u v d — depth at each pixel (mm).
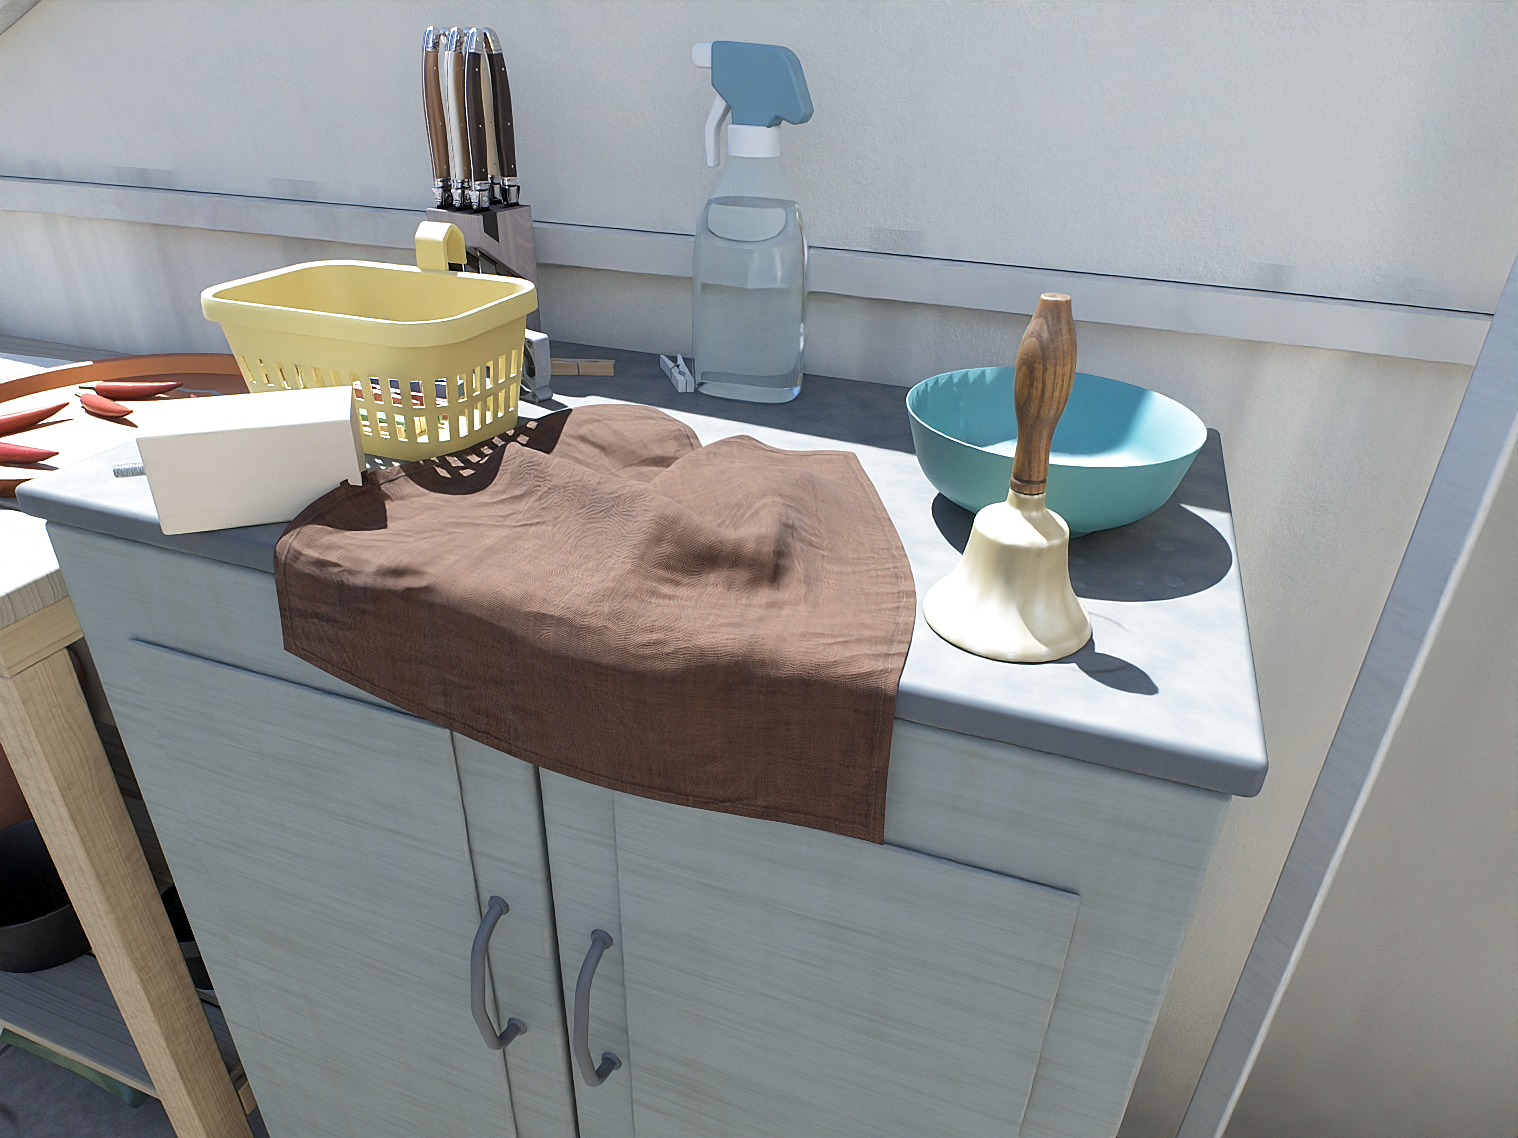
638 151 823
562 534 547
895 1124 585
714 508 564
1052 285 739
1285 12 634
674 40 773
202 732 649
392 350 599
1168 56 667
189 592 593
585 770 526
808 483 577
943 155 744
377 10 845
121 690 668
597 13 783
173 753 673
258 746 634
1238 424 756
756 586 501
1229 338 731
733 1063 613
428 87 745
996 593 458
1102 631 482
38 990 1041
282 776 640
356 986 731
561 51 807
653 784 514
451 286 710
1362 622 791
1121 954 473
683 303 869
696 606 489
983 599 462
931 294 772
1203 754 404
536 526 557
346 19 858
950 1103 559
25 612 656
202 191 995
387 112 885
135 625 628
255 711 618
